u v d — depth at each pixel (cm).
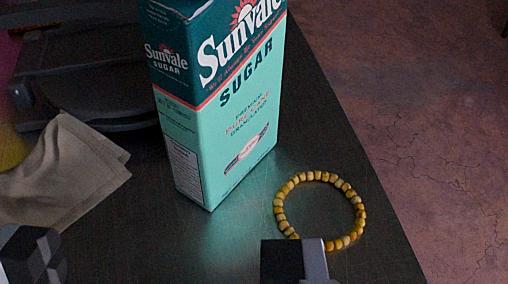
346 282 28.7
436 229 126.7
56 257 10.2
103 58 36.3
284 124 38.2
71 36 39.7
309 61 44.1
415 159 145.0
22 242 9.1
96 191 32.6
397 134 152.3
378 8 208.7
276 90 30.9
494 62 185.0
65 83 35.1
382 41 189.6
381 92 166.7
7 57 44.1
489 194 135.5
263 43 25.6
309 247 9.4
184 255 29.7
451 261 119.3
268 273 8.6
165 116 26.1
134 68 36.5
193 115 23.9
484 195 135.2
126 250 29.7
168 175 34.2
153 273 28.7
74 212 31.2
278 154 35.9
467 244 123.0
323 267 8.7
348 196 32.8
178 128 26.0
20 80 35.0
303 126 38.1
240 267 29.3
